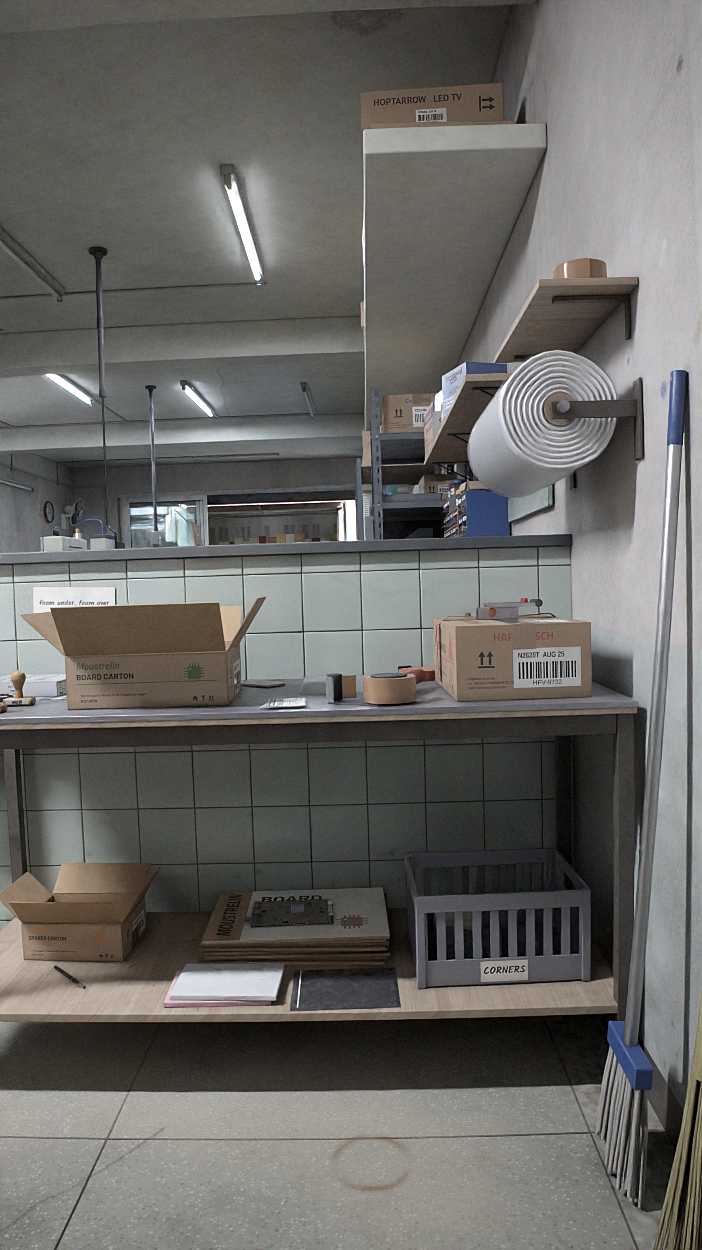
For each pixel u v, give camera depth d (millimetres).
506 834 2110
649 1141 1429
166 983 1715
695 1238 1034
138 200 3753
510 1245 1208
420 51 2729
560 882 1865
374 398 3741
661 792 1460
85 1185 1361
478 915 1656
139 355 5590
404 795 2111
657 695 1304
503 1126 1493
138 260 4457
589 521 1885
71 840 2140
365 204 2445
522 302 2556
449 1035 1815
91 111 3012
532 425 1533
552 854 1910
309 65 2790
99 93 2900
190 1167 1406
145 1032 1861
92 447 8867
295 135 3247
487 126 2132
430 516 4550
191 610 1563
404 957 1808
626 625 1637
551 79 2052
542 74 2146
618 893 1552
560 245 2048
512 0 2145
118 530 11960
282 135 3243
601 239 1701
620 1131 1313
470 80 2903
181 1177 1381
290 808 2121
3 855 2146
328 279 4852
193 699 1638
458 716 1532
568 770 2033
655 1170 1354
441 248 2792
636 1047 1331
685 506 1312
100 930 1820
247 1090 1631
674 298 1319
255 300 5172
